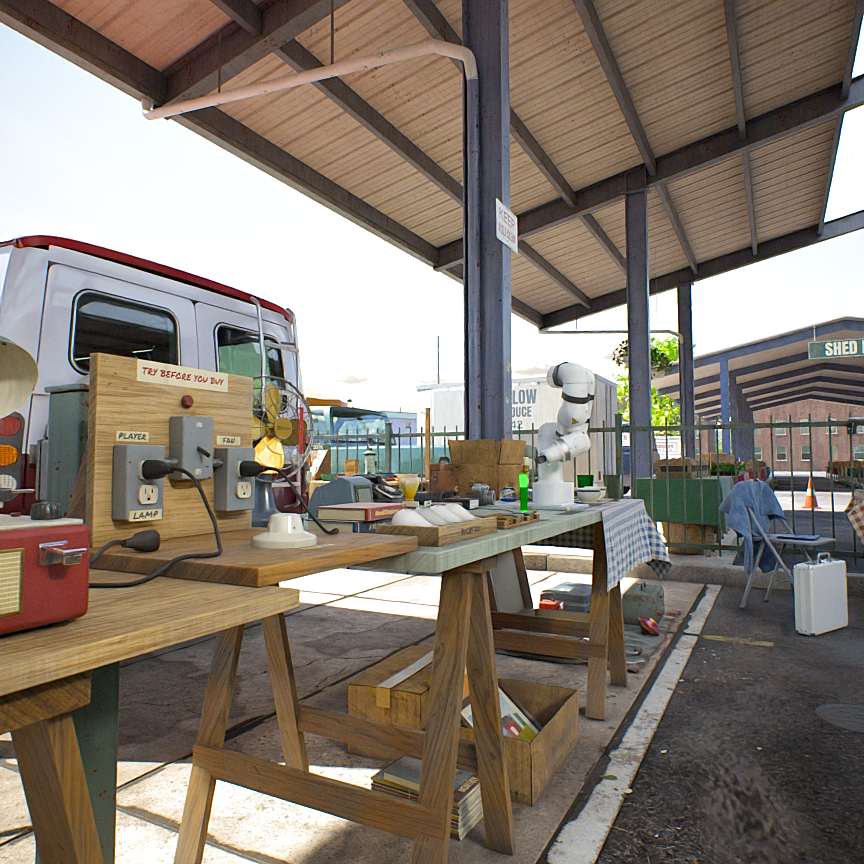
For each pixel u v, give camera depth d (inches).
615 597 102.60
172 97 221.57
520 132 285.13
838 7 252.12
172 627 24.42
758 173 381.37
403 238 363.60
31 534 22.62
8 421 97.89
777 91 301.57
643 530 104.15
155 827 64.54
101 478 39.61
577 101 280.73
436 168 307.54
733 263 510.96
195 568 33.23
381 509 55.63
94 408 39.52
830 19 258.43
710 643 130.41
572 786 72.65
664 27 245.23
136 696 101.17
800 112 312.95
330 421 348.36
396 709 78.50
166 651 125.78
